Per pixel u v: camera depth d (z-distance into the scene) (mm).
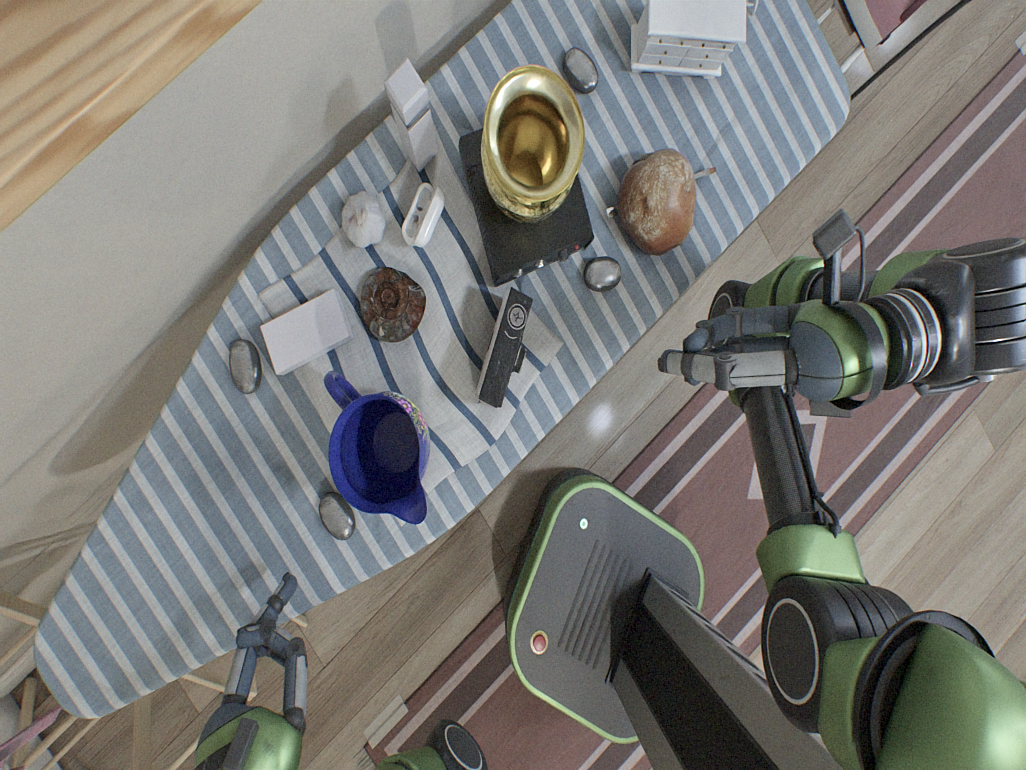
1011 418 1693
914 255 432
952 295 352
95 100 201
